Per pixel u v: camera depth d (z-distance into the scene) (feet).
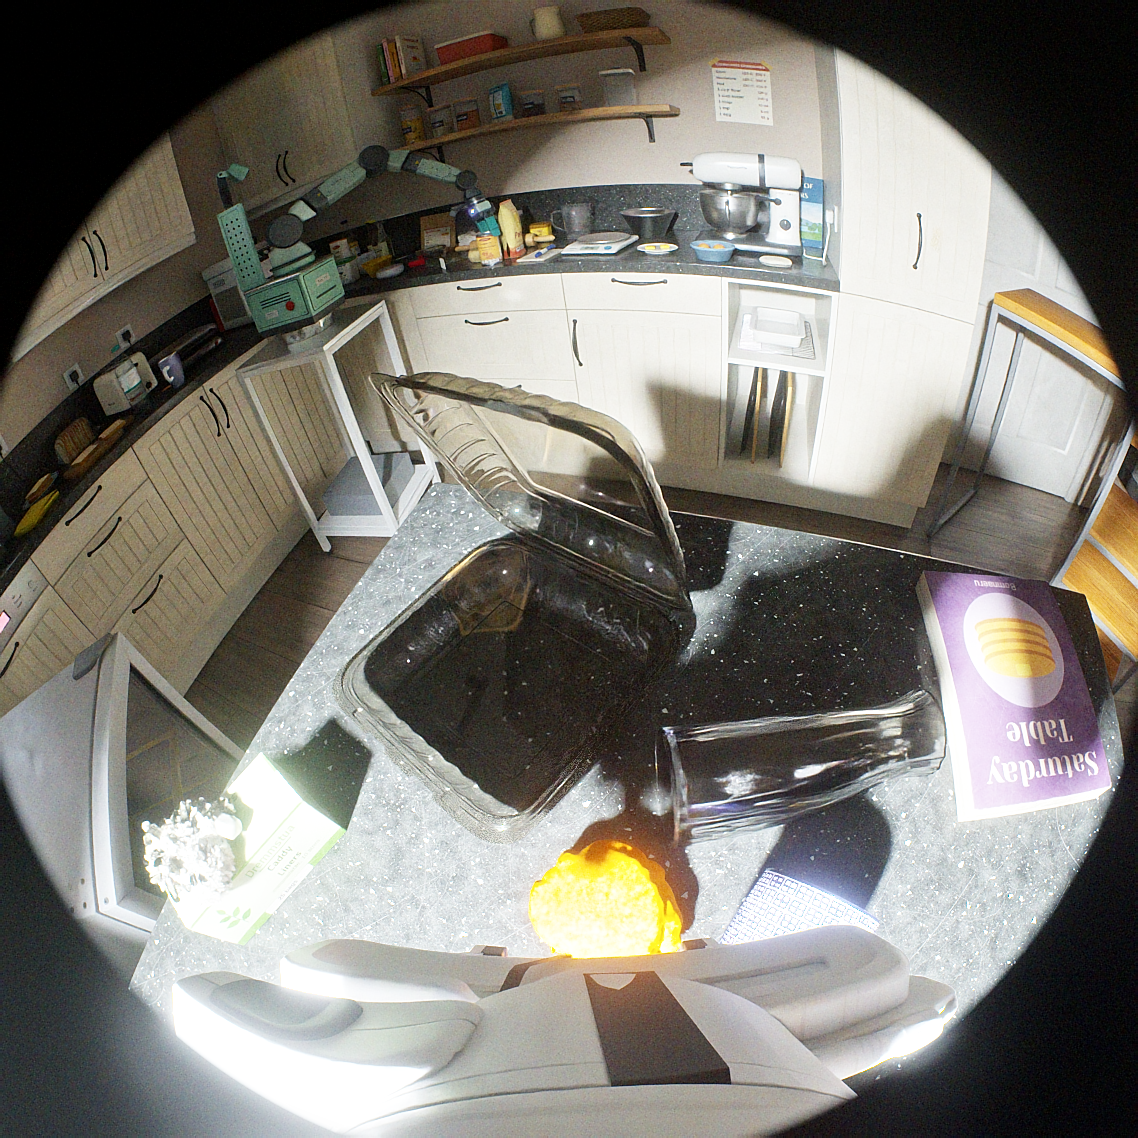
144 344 5.054
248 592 6.244
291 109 4.244
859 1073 0.575
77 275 3.033
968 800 0.901
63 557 3.387
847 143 2.768
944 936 0.741
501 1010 0.210
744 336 5.245
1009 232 3.527
